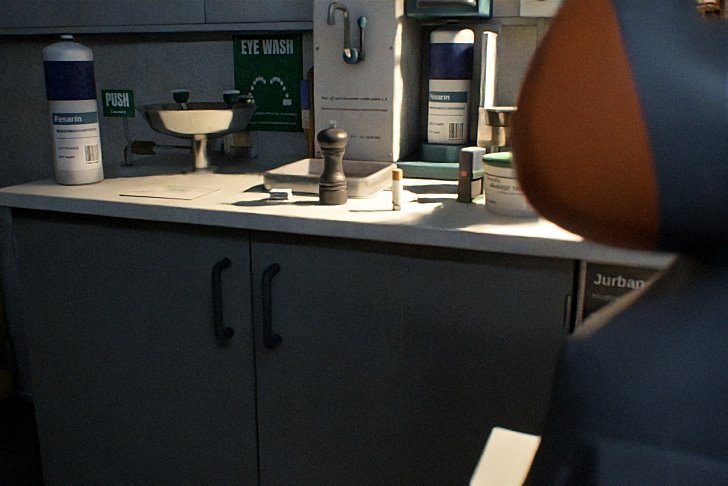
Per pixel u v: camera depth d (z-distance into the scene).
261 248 1.140
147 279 1.237
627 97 0.438
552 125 0.468
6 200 1.272
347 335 1.120
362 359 1.121
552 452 0.546
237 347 1.202
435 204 1.150
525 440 0.766
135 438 1.335
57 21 1.895
